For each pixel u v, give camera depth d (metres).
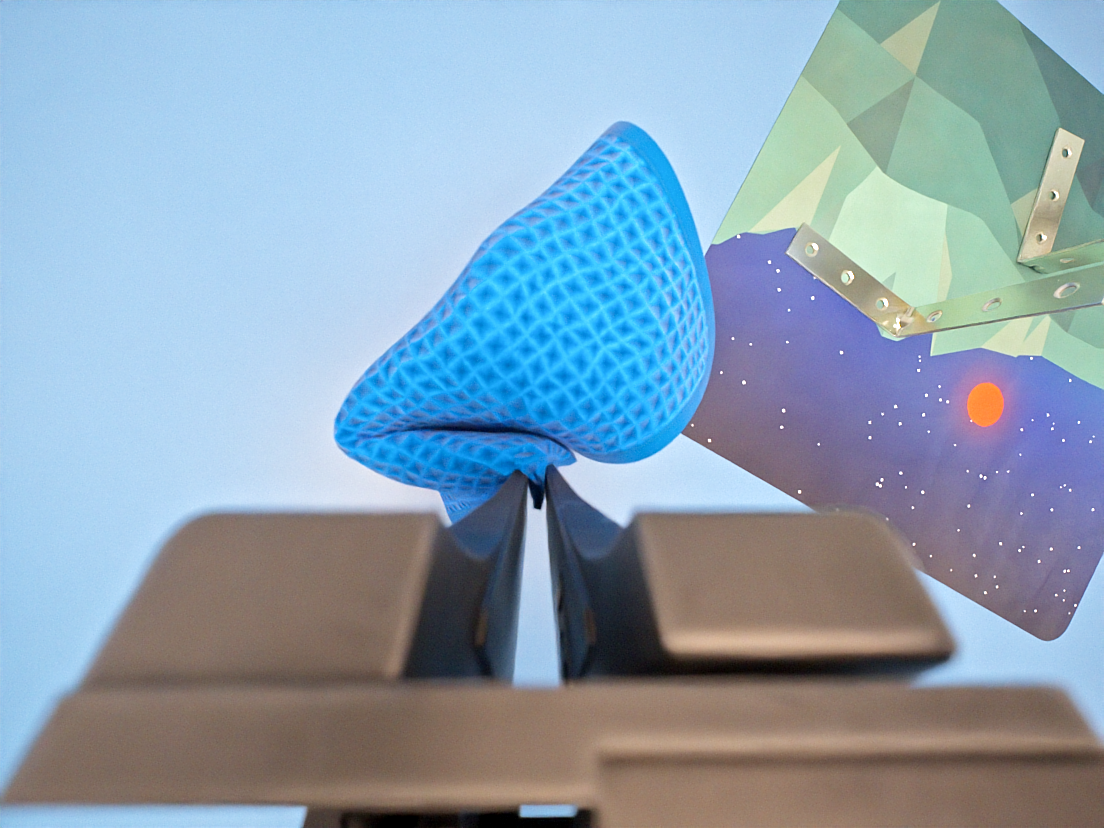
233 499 0.240
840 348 0.294
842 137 0.288
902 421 0.304
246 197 0.235
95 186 0.224
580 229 0.127
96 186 0.224
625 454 0.146
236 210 0.235
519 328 0.124
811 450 0.293
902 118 0.294
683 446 0.280
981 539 0.318
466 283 0.124
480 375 0.125
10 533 0.225
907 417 0.304
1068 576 0.332
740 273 0.280
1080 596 0.334
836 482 0.297
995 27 0.302
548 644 0.271
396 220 0.247
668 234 0.135
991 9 0.301
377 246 0.246
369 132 0.243
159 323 0.231
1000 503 0.319
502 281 0.123
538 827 0.084
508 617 0.087
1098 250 0.277
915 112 0.295
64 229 0.223
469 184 0.253
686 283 0.141
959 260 0.305
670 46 0.268
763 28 0.277
